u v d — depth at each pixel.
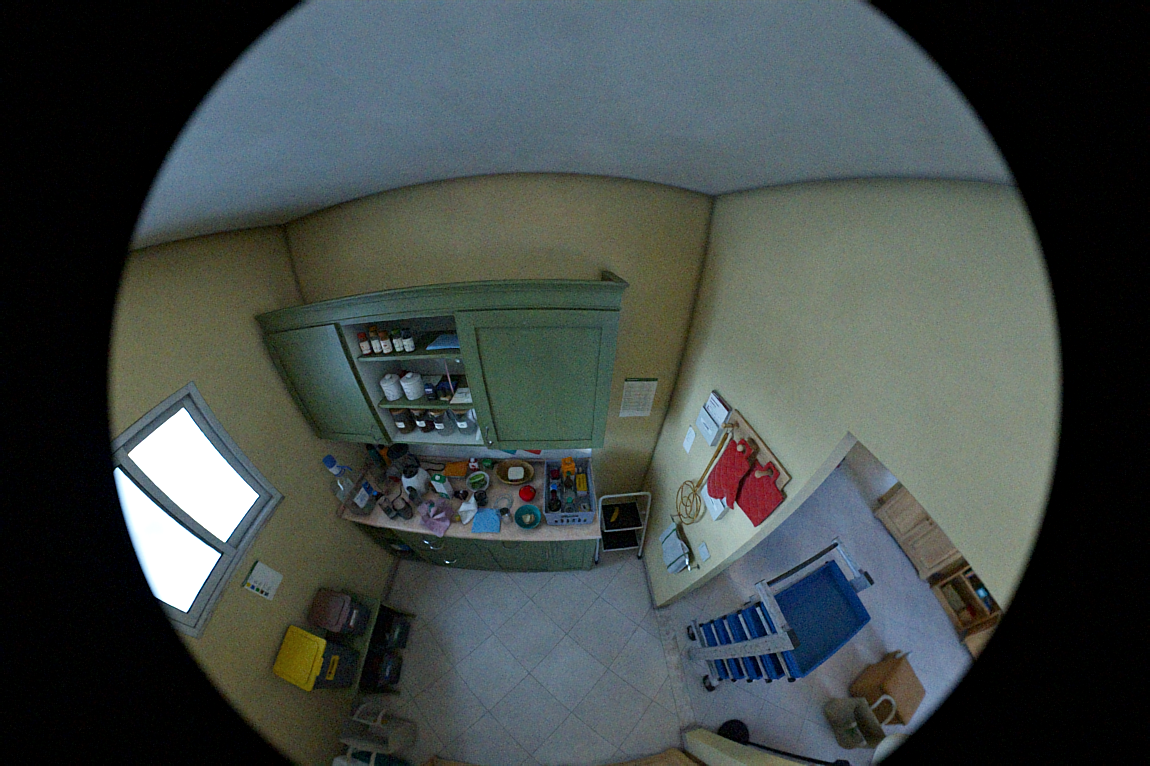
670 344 1.322
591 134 0.467
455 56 0.164
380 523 1.168
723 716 0.781
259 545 0.538
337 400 0.930
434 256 0.954
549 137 0.487
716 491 0.871
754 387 0.798
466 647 1.191
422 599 1.420
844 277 0.416
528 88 0.269
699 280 1.130
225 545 0.375
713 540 0.973
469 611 1.426
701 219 0.962
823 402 0.511
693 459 1.232
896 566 1.303
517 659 1.180
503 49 0.168
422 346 0.970
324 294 0.933
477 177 0.796
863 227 0.332
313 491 0.961
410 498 1.303
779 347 0.672
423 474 1.425
